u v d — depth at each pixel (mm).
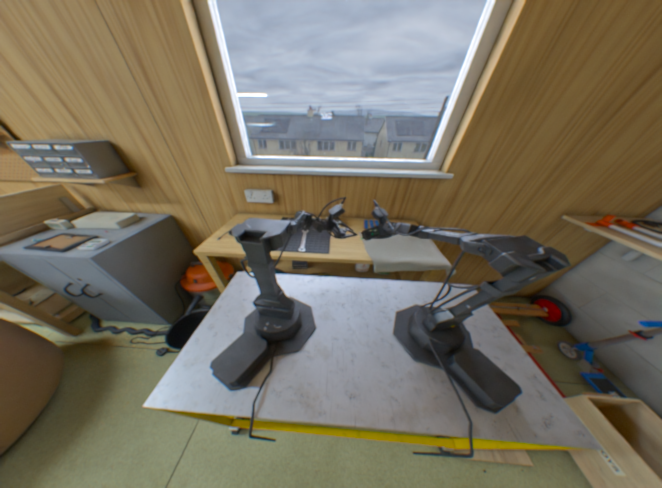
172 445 851
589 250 1232
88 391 1016
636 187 947
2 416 727
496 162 915
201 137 933
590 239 1175
